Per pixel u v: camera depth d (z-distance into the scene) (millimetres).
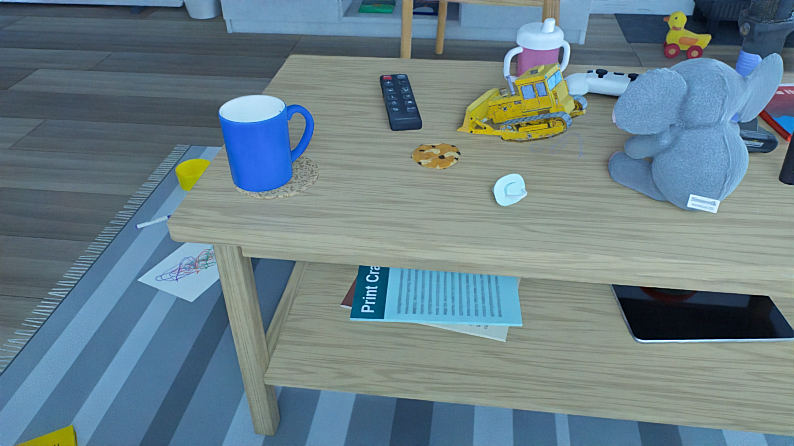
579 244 693
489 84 1053
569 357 945
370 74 1094
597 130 913
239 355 901
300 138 905
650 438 992
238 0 2500
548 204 758
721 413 860
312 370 931
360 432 1008
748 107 712
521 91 852
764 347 957
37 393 1081
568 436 997
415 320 1000
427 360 944
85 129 1904
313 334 991
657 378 911
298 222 735
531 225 724
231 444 993
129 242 1429
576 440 991
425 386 904
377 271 1099
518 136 868
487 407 1044
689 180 695
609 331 988
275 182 778
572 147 872
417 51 2402
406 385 906
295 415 1037
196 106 2027
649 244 692
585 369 926
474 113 903
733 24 2592
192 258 1377
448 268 771
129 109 2015
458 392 895
